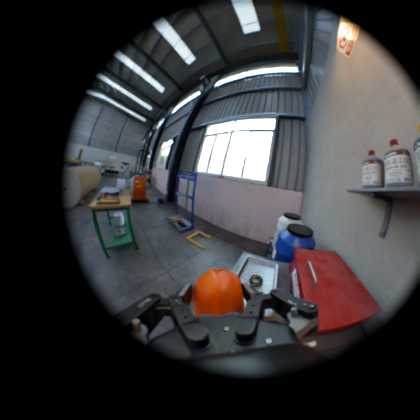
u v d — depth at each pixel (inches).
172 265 26.11
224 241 66.77
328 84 17.40
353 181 15.60
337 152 23.95
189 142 126.10
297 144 77.11
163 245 35.36
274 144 77.99
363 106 6.91
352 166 16.11
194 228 71.79
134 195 56.39
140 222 39.26
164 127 185.08
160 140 197.38
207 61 90.51
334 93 16.43
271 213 75.49
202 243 55.51
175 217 71.61
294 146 77.98
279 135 82.57
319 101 32.20
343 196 19.50
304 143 75.01
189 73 115.19
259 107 90.62
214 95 121.98
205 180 98.55
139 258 15.89
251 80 98.57
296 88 72.66
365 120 8.13
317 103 35.68
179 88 153.25
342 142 20.15
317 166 44.34
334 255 12.36
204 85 99.27
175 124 163.25
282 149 82.49
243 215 82.76
